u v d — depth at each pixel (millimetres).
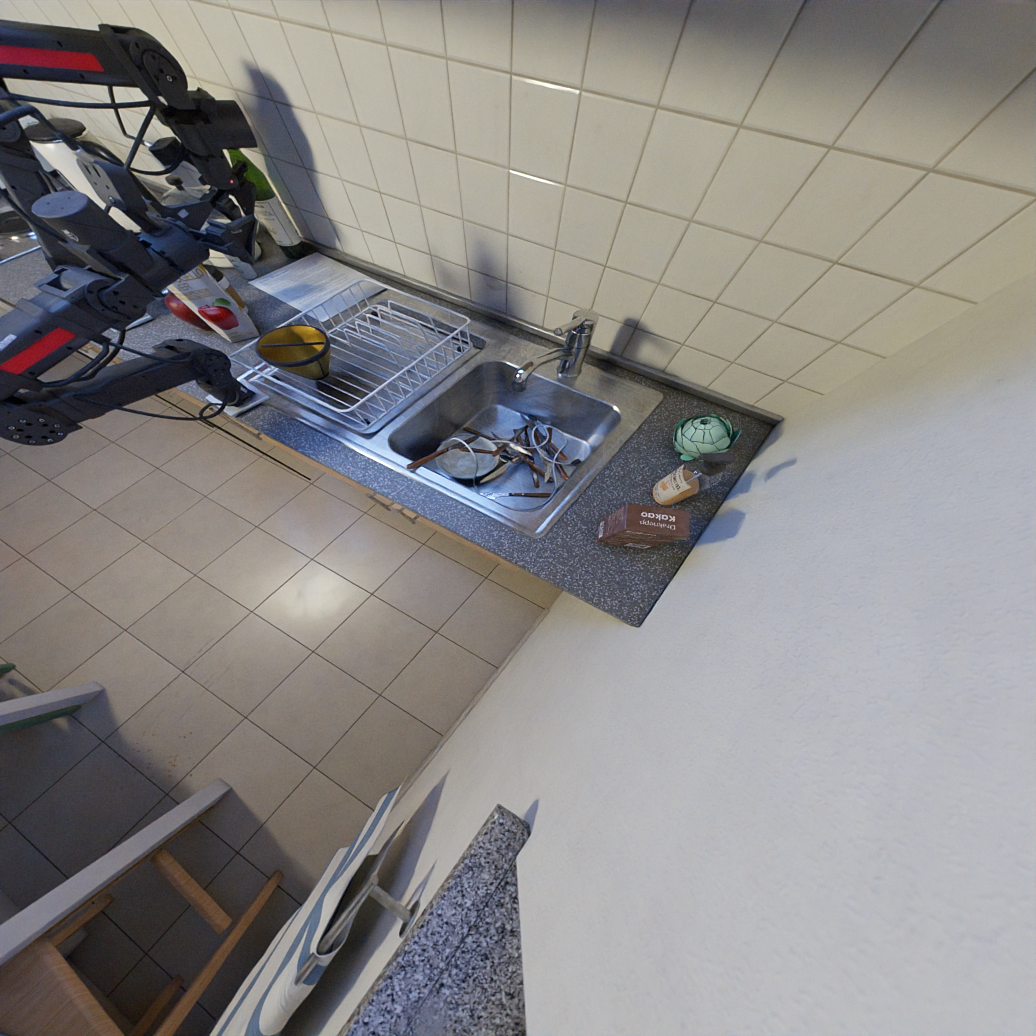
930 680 179
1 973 650
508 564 1094
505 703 860
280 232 808
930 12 268
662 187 444
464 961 329
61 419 470
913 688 182
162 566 1409
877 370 489
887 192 359
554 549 570
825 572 293
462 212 610
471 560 1441
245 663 1266
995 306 367
